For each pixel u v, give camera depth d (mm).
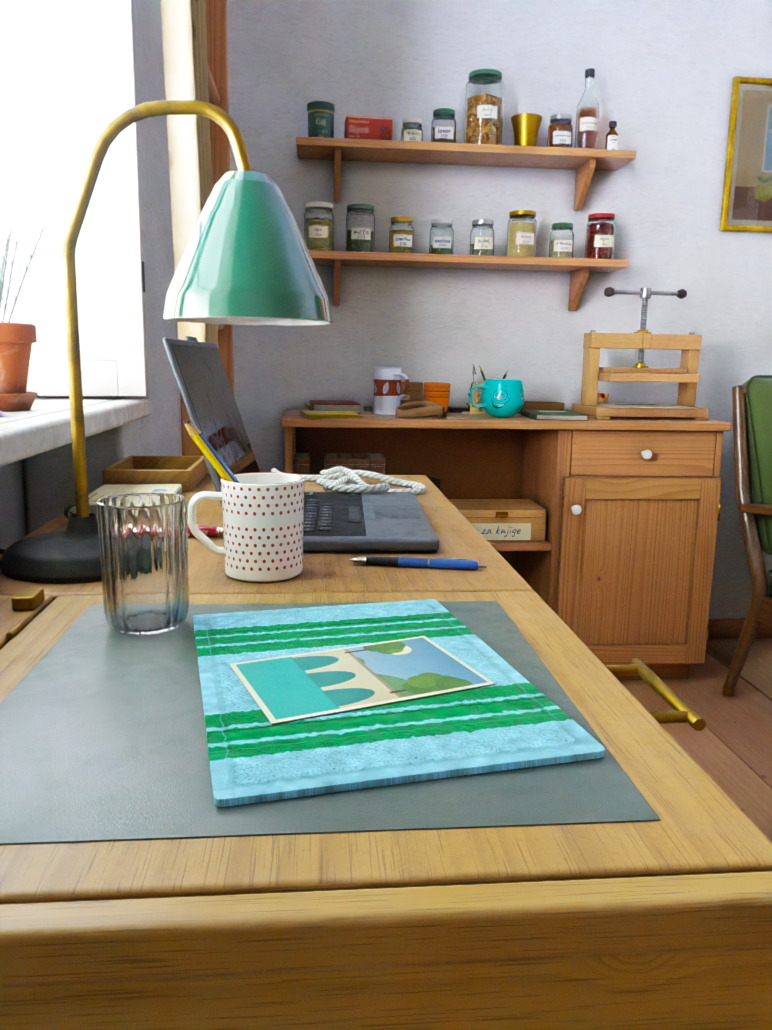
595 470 2304
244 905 311
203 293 715
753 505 2216
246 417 2579
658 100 2510
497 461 2661
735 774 1916
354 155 2395
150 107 741
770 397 2286
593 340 2368
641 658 2407
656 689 555
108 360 1354
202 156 1416
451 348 2596
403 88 2438
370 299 2545
